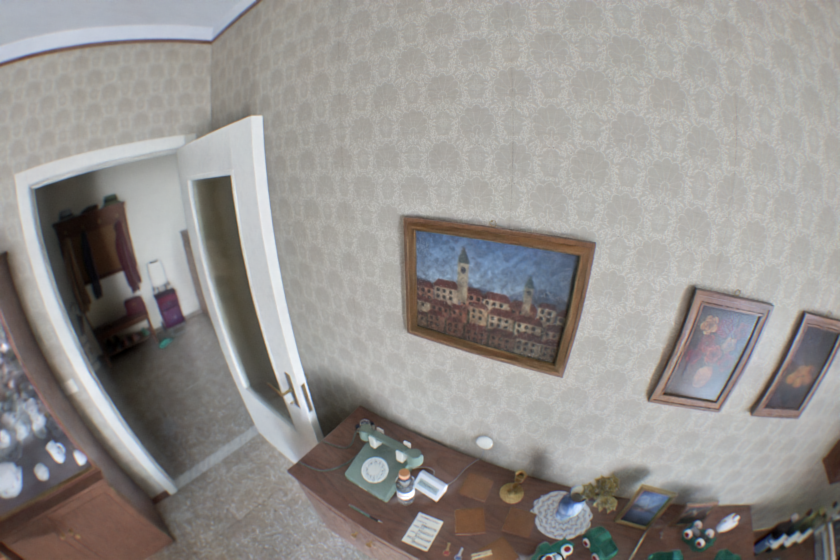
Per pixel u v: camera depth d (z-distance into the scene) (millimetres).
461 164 705
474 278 772
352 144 865
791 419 257
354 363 1206
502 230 679
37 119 493
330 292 1138
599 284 602
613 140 496
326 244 1064
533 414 801
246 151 805
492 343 802
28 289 582
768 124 253
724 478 416
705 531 332
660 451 572
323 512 962
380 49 710
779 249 301
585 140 530
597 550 483
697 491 485
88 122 748
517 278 706
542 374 749
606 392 650
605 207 549
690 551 319
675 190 446
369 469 889
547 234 638
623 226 537
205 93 1259
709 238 421
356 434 1118
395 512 776
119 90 837
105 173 2213
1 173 380
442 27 602
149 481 1081
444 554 614
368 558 1083
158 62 962
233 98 1163
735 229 375
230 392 2310
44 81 455
